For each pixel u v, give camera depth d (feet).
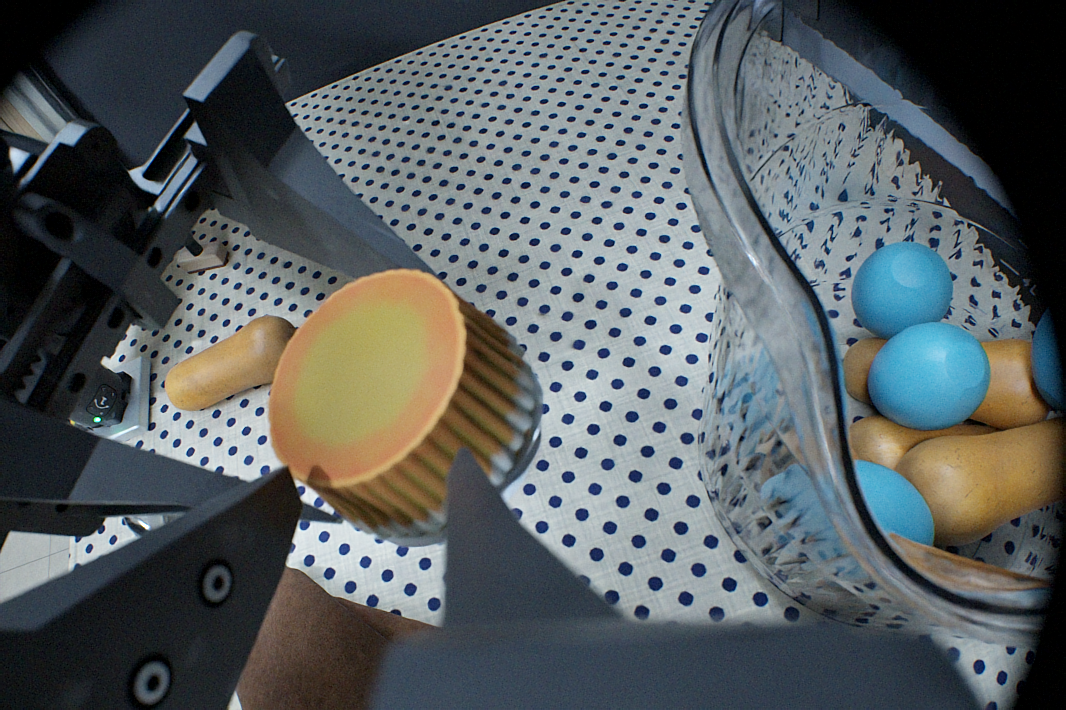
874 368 0.885
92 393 1.459
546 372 1.350
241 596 0.286
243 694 1.153
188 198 0.463
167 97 1.938
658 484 1.181
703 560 1.100
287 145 0.419
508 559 0.182
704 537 1.117
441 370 0.343
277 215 0.481
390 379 0.361
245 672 1.176
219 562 0.270
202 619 0.257
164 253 0.452
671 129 1.579
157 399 1.624
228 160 0.432
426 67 1.990
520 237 1.537
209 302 1.736
